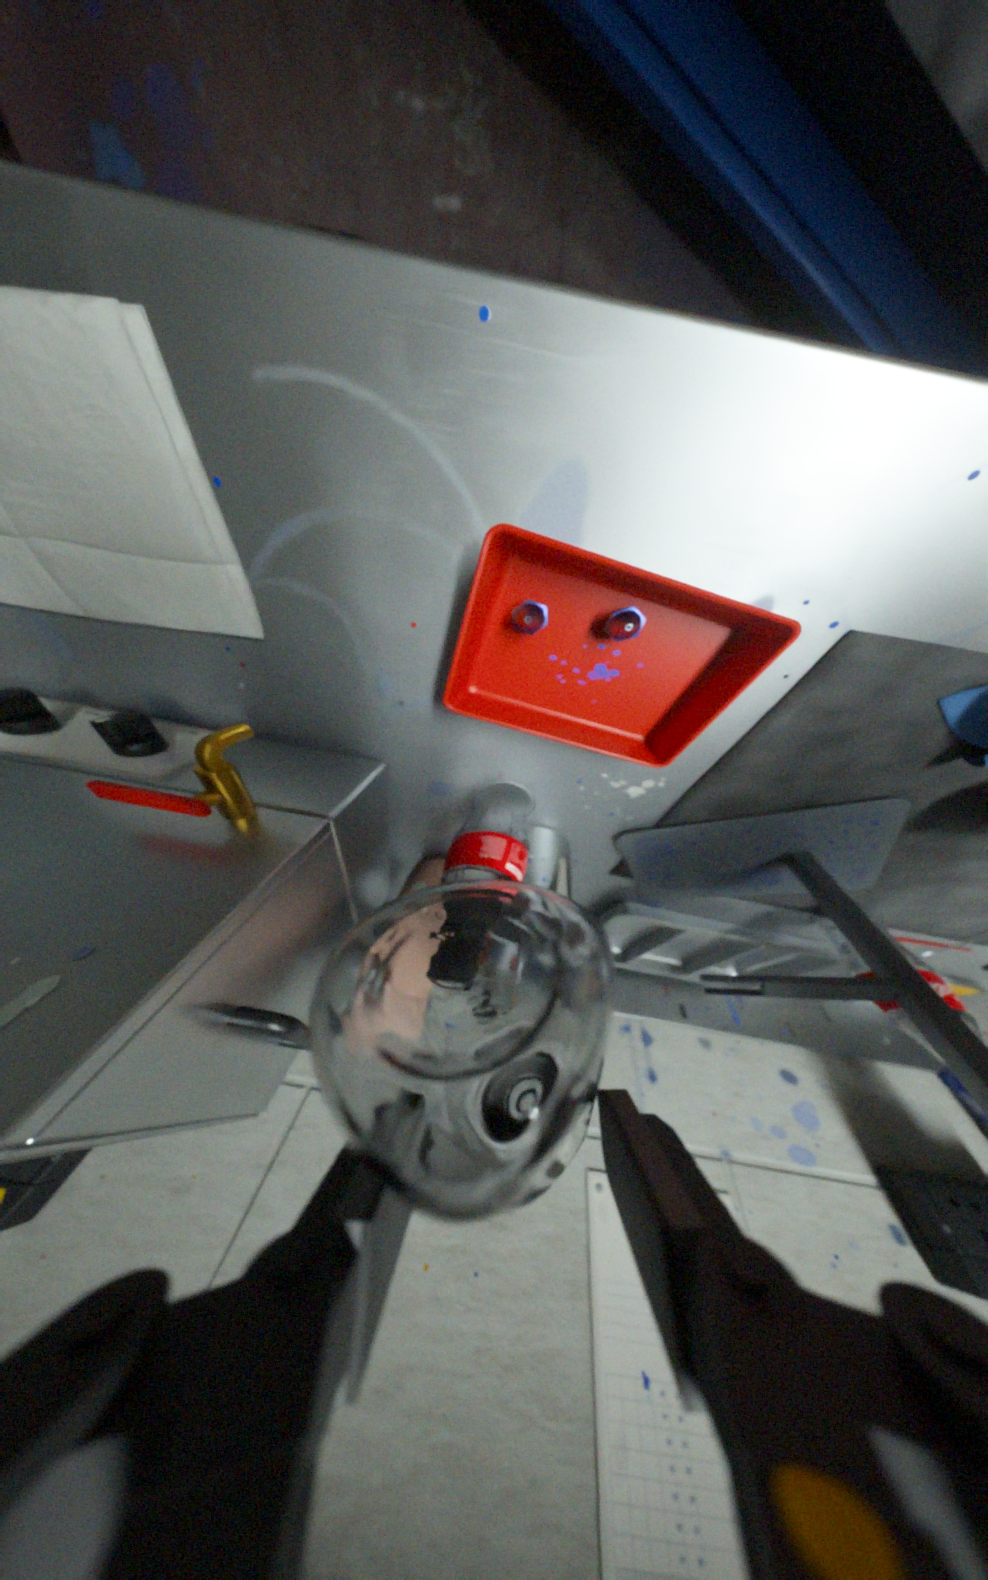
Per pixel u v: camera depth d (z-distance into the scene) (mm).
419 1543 194
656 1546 203
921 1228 327
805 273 446
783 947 362
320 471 146
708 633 170
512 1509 206
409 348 119
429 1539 196
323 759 242
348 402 130
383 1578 186
